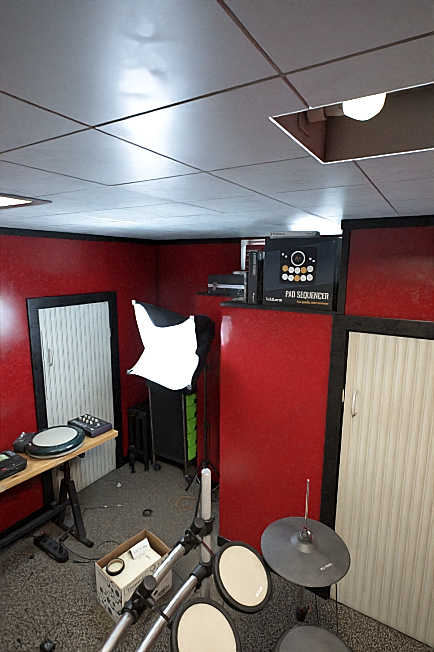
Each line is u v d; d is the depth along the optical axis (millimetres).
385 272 1586
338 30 307
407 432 1635
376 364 1664
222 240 2974
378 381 1669
